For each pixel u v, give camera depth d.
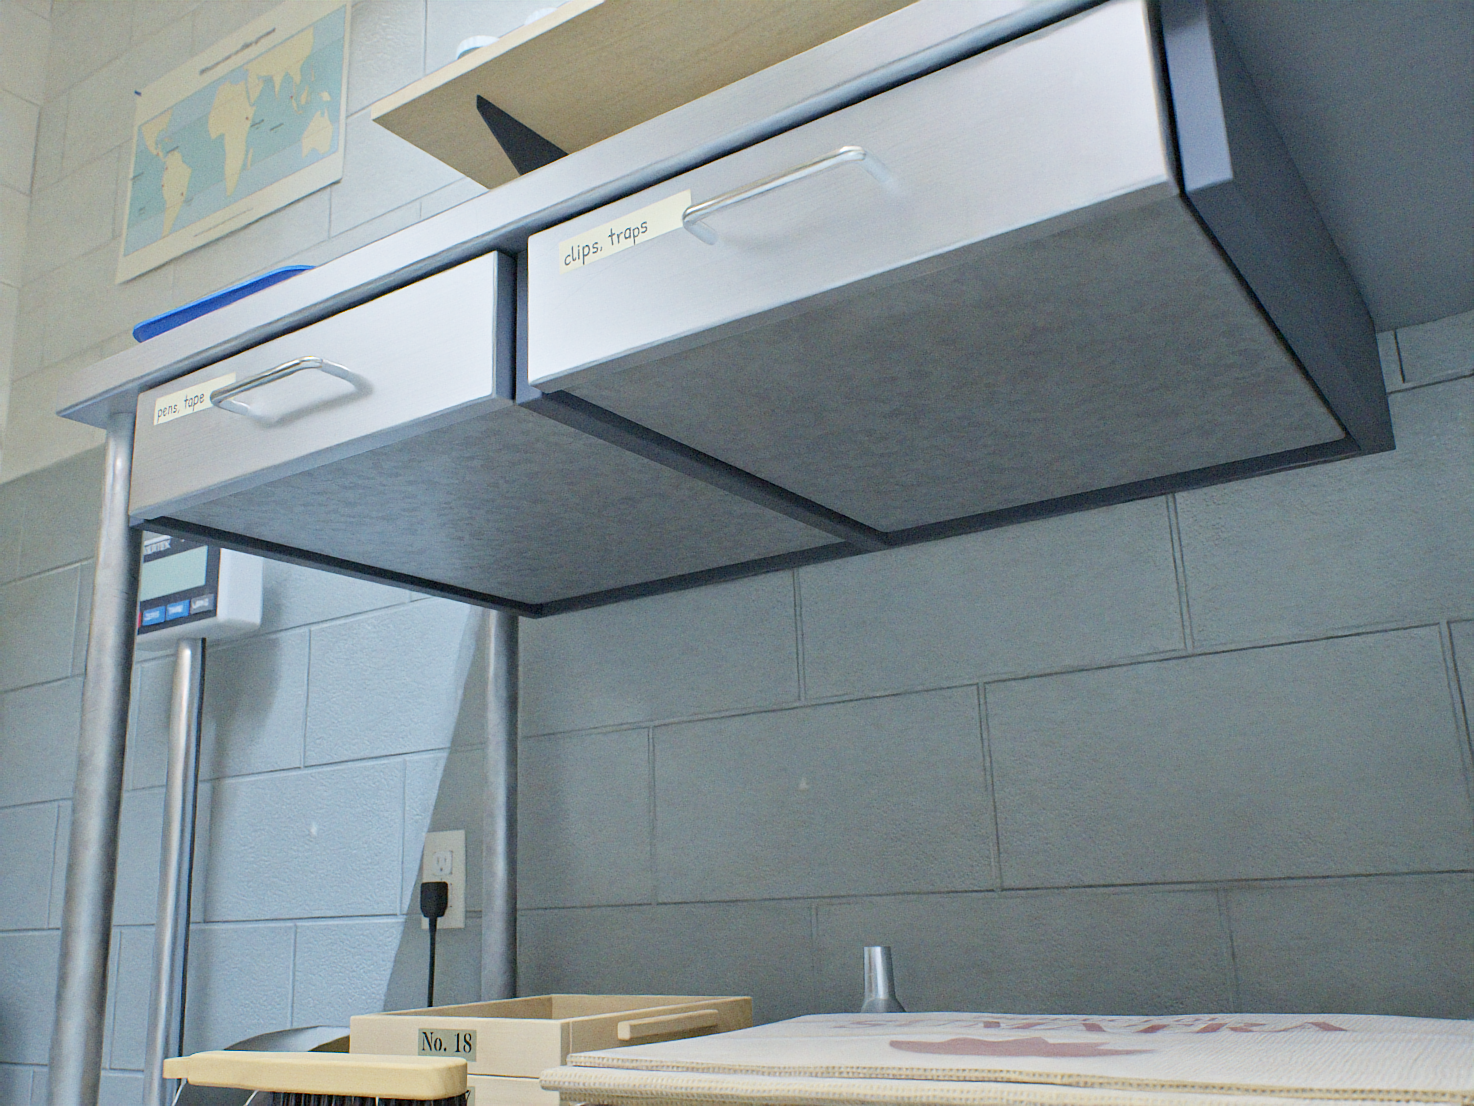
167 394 1.135
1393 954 1.050
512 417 0.957
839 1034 0.905
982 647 1.300
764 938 1.373
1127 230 0.720
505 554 1.320
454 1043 1.062
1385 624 1.101
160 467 1.119
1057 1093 0.640
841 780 1.359
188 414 1.110
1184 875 1.151
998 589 1.303
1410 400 1.124
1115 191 0.674
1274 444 1.078
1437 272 1.031
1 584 2.406
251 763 1.901
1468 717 1.054
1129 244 0.736
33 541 2.372
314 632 1.880
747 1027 1.182
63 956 1.090
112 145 2.497
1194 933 1.137
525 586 1.452
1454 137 0.845
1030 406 0.974
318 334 1.030
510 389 0.919
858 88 0.771
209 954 1.870
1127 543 1.238
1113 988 1.166
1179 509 1.217
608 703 1.552
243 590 1.828
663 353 0.845
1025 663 1.272
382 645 1.794
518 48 1.475
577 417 0.943
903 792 1.317
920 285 0.776
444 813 1.666
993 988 1.227
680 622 1.516
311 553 1.294
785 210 0.792
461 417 0.940
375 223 1.989
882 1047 0.806
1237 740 1.149
